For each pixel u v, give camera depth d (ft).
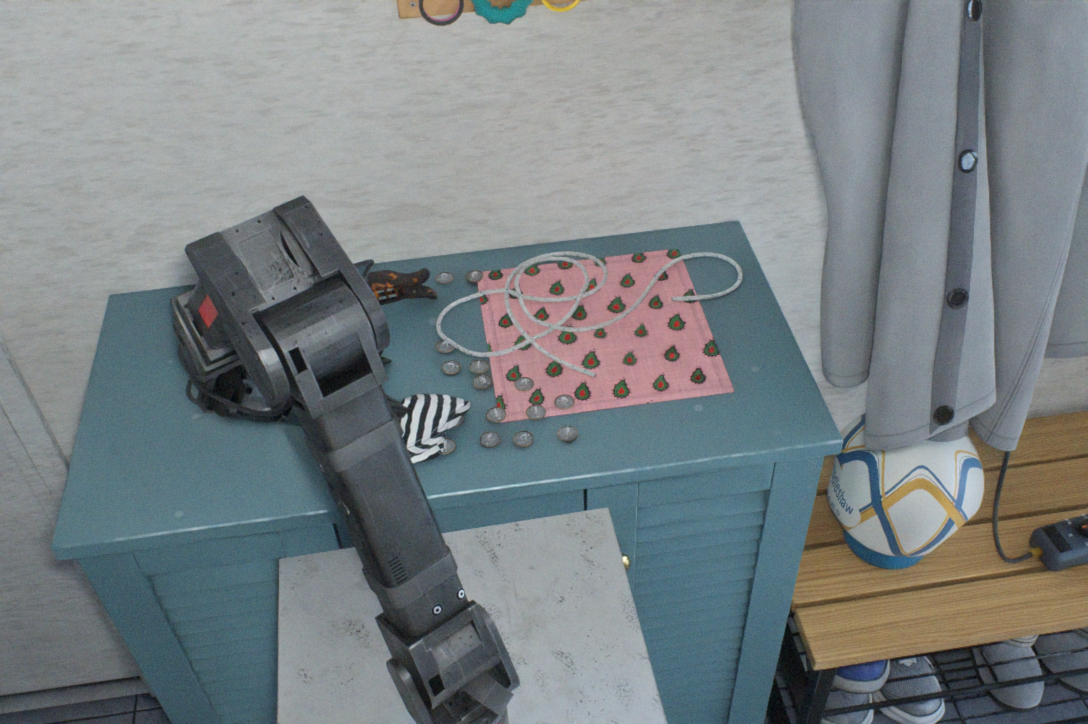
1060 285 3.417
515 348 3.932
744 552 4.039
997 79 3.224
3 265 4.132
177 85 3.731
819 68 3.149
